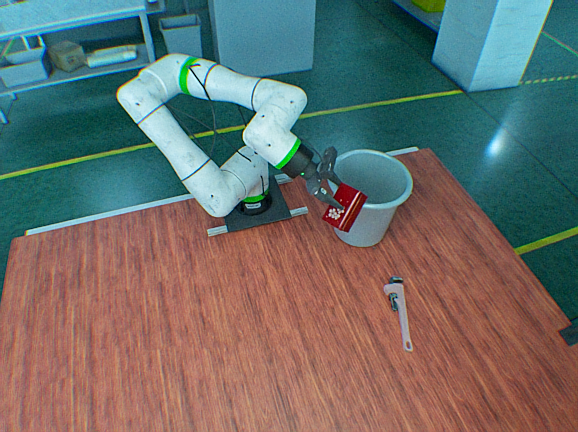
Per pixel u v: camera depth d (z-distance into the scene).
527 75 3.883
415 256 1.408
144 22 3.001
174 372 1.113
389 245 1.442
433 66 3.912
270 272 1.356
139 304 1.261
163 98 1.208
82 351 1.144
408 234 1.478
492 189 2.682
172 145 1.183
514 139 3.094
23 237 1.440
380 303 1.278
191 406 1.048
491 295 1.297
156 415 1.028
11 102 3.428
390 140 3.036
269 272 1.356
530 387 1.079
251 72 3.622
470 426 1.012
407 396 1.073
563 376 1.097
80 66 3.233
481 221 1.527
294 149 1.056
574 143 3.091
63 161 2.834
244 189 1.315
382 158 1.384
